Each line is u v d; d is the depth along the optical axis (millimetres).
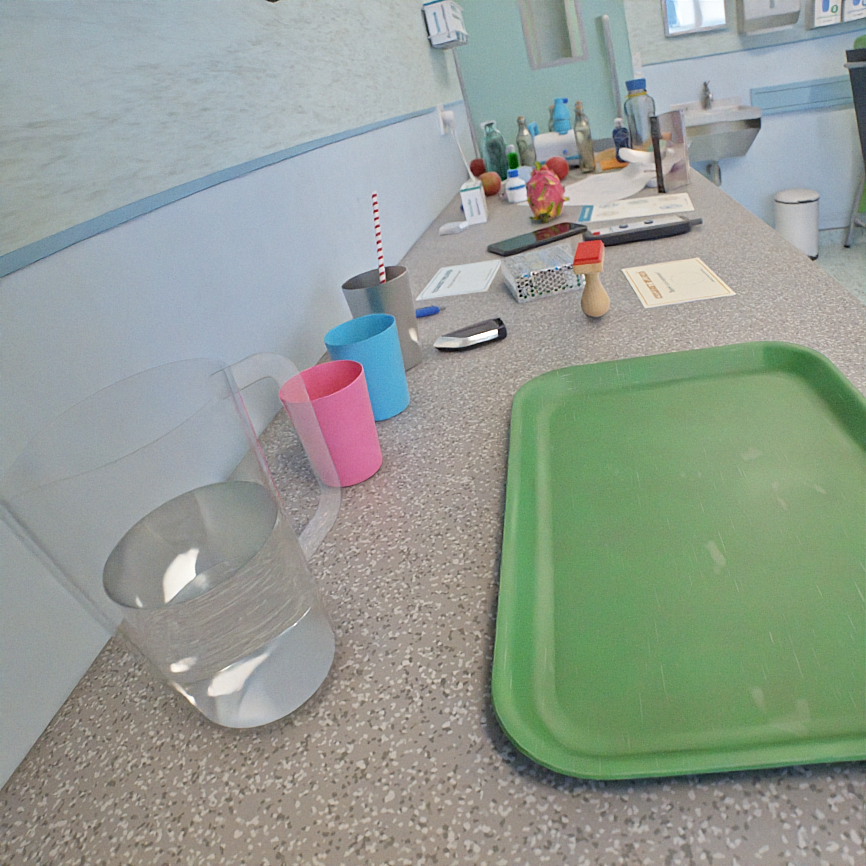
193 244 514
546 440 454
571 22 2696
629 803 214
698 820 200
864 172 2822
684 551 321
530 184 1092
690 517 343
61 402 362
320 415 432
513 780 236
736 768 195
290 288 685
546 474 417
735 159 3033
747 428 402
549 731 247
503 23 1845
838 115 2780
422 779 246
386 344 521
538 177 1085
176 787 264
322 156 799
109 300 411
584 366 503
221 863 226
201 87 533
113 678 339
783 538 307
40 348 349
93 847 241
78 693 332
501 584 312
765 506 332
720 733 225
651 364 487
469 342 641
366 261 929
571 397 500
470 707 274
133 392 430
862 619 248
